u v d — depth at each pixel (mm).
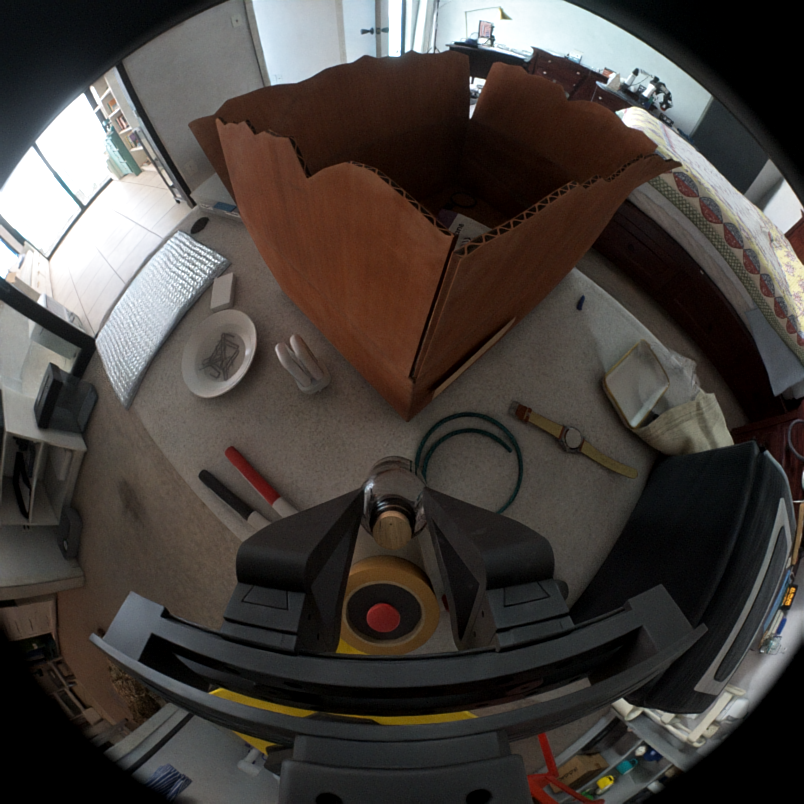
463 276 82
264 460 327
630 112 848
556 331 370
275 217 171
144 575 896
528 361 359
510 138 274
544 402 349
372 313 166
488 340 260
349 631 241
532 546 67
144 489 993
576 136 210
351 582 253
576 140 215
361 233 116
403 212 89
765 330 668
